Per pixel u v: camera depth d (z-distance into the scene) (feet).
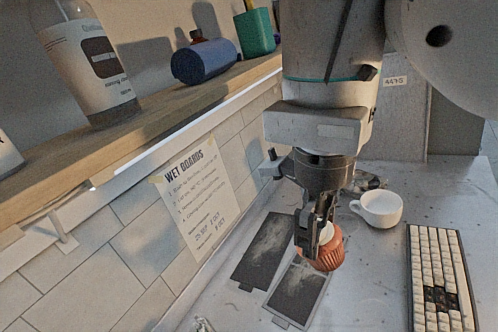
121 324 1.485
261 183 2.804
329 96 0.694
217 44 1.369
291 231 2.362
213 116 1.976
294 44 0.682
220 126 2.173
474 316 1.305
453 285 1.464
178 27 1.776
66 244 1.213
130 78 1.498
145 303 1.621
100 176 0.725
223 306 1.885
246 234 2.516
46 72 1.146
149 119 0.857
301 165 0.918
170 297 1.795
